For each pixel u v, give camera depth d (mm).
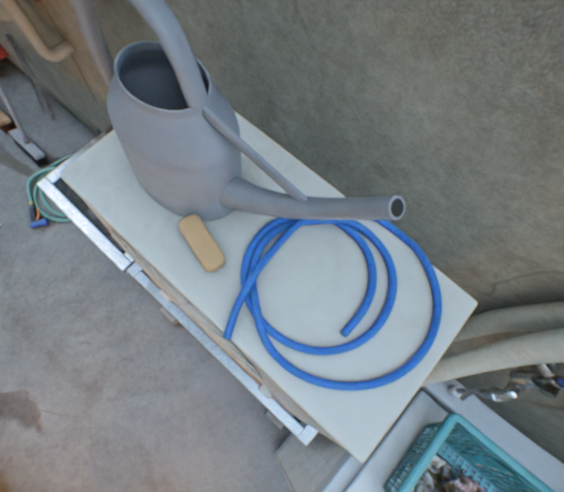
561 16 356
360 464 885
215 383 1734
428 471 855
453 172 522
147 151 424
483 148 460
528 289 582
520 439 870
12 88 2271
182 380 1734
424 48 423
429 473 851
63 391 1701
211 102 396
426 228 657
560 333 490
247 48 643
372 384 477
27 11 1384
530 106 398
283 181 378
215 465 1619
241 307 518
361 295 529
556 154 416
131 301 1851
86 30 422
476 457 820
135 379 1730
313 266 541
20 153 2122
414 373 495
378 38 453
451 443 885
